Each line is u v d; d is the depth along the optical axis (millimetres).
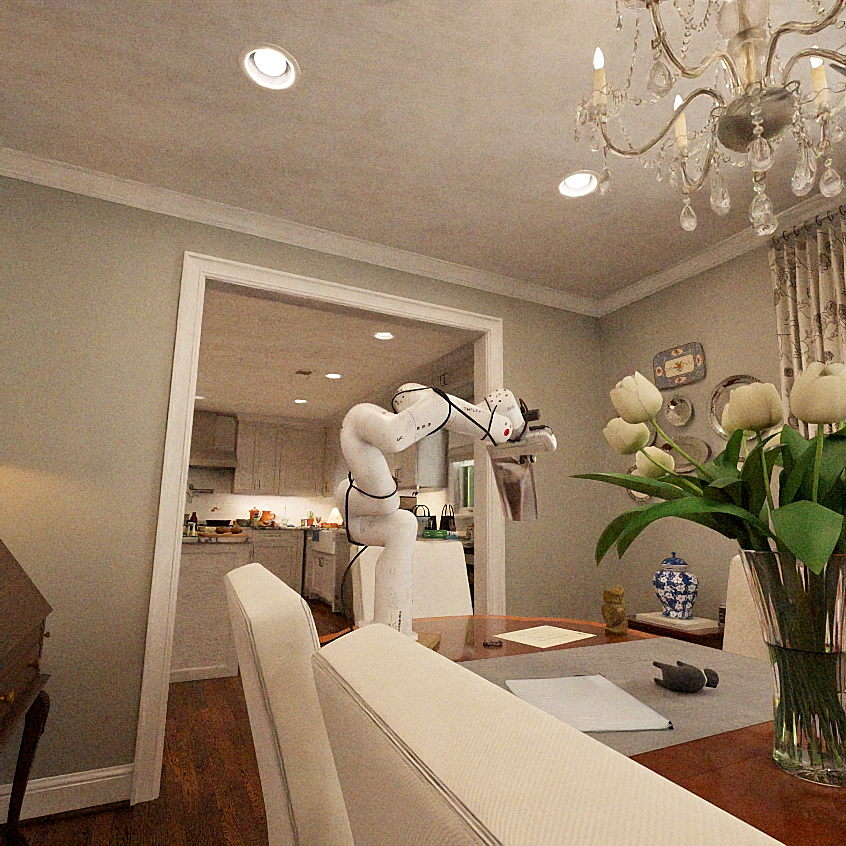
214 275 2390
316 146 2016
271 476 7466
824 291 2147
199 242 2394
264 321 3848
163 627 2101
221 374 5326
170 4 1462
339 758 377
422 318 2850
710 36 1534
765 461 751
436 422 1182
